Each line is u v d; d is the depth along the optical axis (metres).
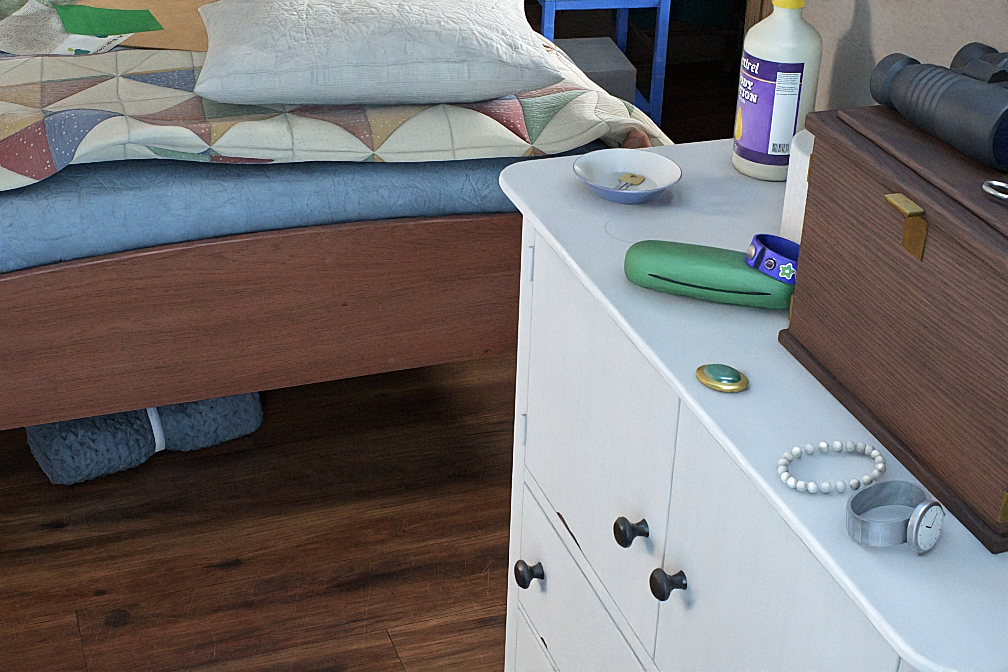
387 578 2.759
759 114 1.592
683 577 1.367
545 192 1.582
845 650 1.116
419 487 3.004
